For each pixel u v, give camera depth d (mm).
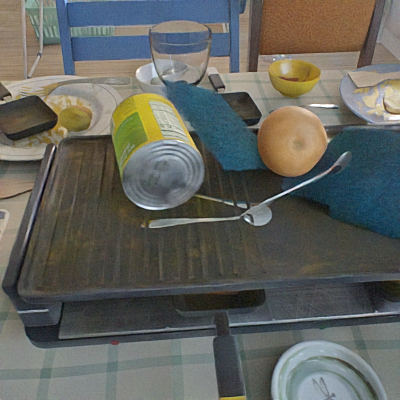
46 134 645
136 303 389
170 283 330
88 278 338
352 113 711
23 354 388
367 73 768
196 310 361
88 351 391
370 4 1089
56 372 375
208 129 400
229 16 992
